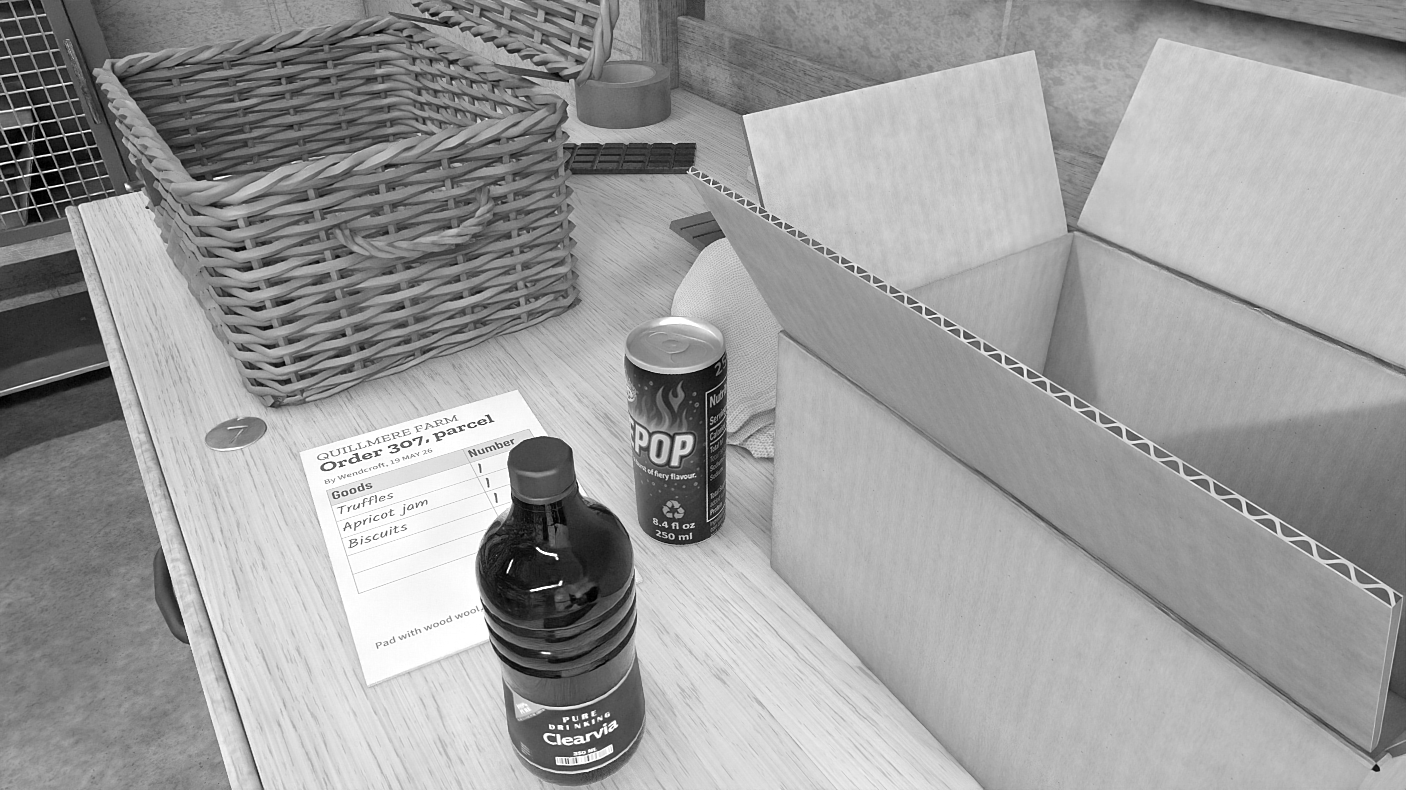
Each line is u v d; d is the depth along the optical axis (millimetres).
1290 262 429
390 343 679
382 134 943
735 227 366
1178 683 297
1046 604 338
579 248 859
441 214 651
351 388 679
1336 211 414
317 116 903
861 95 449
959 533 368
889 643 439
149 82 814
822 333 379
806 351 423
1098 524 283
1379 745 421
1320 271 420
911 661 428
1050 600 336
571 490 346
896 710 446
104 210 952
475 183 658
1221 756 291
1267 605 227
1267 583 217
